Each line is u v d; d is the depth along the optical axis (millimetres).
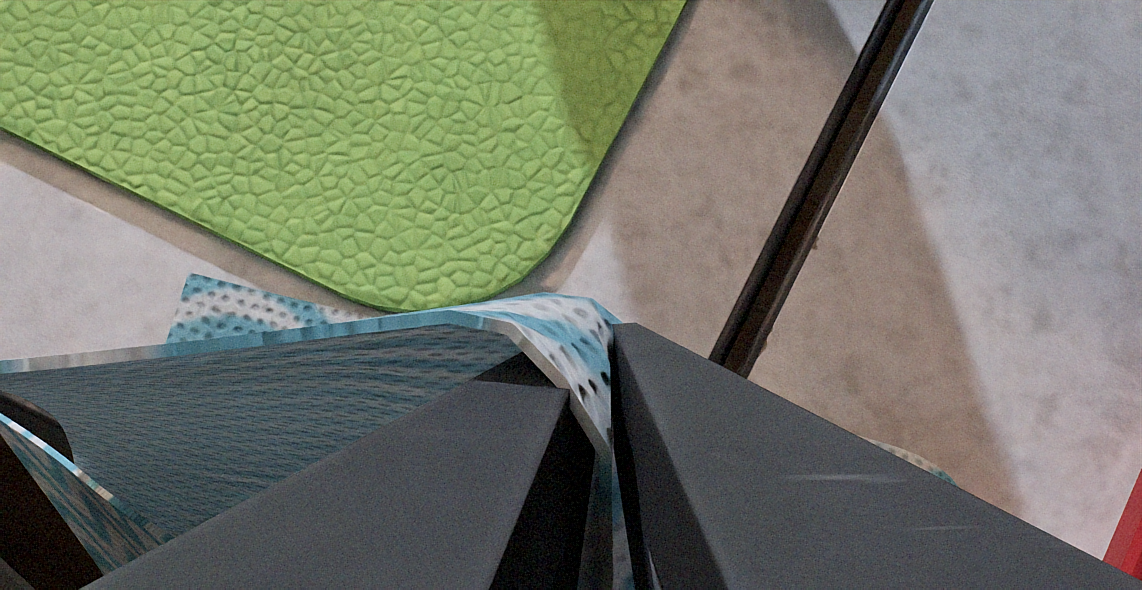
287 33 371
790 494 108
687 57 375
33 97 367
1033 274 365
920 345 362
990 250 366
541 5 374
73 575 1087
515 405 125
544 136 367
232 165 365
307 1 373
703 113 372
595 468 148
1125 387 360
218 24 371
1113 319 363
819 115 372
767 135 371
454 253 361
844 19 377
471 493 110
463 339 156
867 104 1163
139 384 181
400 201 364
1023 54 376
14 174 366
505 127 367
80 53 369
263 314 359
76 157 364
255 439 220
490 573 99
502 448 117
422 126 367
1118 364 361
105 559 306
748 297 364
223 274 362
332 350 158
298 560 100
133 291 361
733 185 368
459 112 368
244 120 367
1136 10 378
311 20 372
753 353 361
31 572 1087
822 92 373
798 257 366
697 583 108
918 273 365
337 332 131
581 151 367
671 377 130
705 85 373
